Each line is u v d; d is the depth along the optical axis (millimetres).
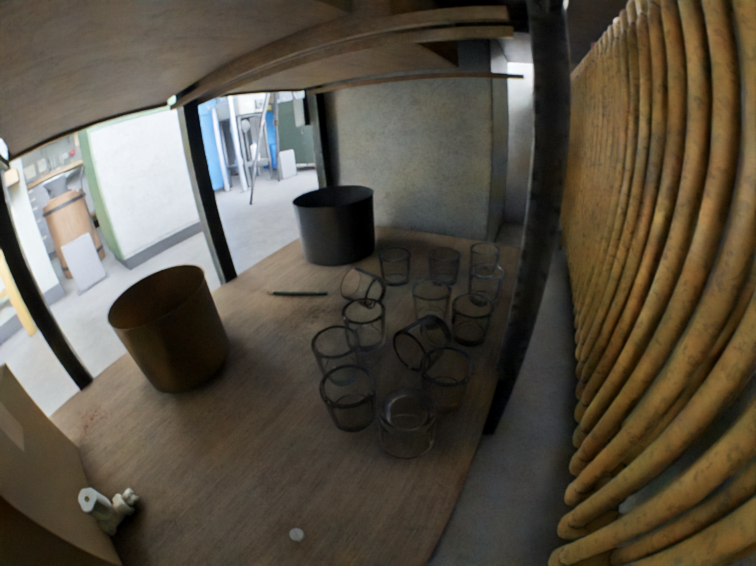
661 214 189
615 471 229
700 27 60
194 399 390
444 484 274
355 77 725
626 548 121
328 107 901
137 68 217
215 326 447
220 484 271
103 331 844
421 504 256
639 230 243
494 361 435
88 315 945
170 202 1500
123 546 151
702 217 115
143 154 1254
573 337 709
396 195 949
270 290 670
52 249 1832
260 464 303
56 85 128
